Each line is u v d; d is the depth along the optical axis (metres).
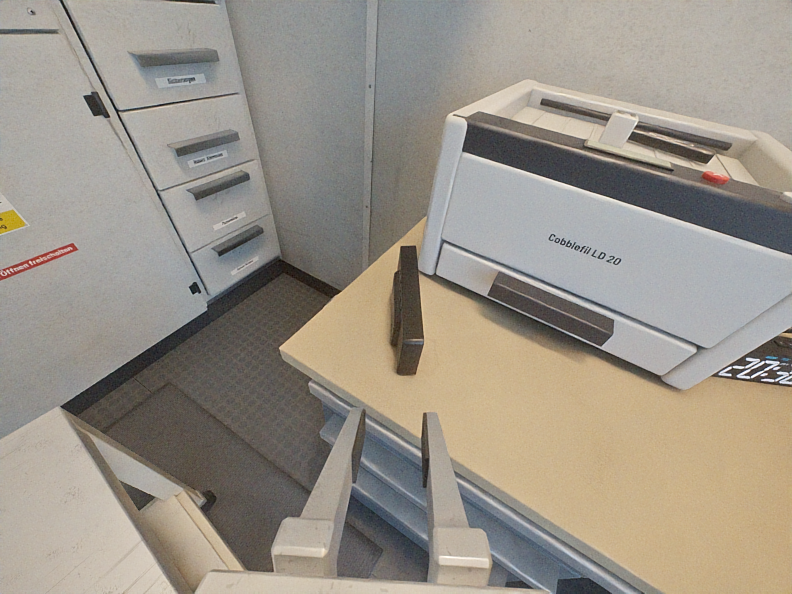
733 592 0.236
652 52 0.487
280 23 0.769
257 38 0.826
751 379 0.384
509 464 0.283
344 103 0.809
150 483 0.583
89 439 0.424
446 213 0.375
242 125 0.974
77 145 0.671
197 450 0.912
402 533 0.833
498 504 0.288
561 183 0.293
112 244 0.806
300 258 1.359
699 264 0.273
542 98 0.492
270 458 0.924
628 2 0.470
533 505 0.262
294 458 0.931
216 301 1.220
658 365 0.348
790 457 0.321
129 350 0.968
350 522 0.836
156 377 1.060
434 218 0.386
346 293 0.416
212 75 0.840
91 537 0.327
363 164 0.893
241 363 1.135
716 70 0.466
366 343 0.361
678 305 0.302
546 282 0.369
